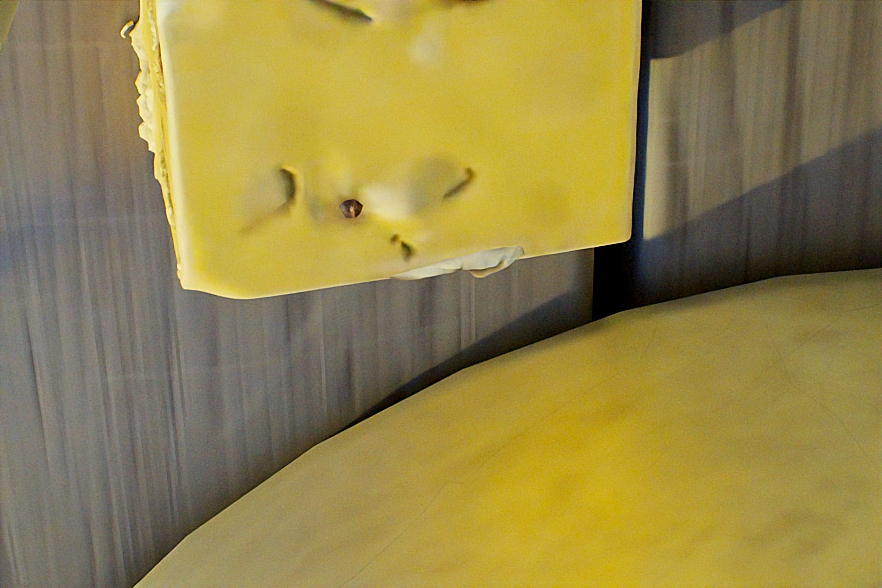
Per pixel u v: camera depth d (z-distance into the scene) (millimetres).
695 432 230
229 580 241
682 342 240
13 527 250
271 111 203
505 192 213
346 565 233
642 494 226
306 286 215
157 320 238
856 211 250
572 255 245
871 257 254
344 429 252
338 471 242
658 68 235
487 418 238
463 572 226
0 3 77
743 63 236
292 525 241
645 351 239
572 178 214
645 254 249
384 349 247
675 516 223
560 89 207
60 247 231
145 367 241
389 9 199
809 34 235
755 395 233
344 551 234
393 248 214
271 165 206
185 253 211
